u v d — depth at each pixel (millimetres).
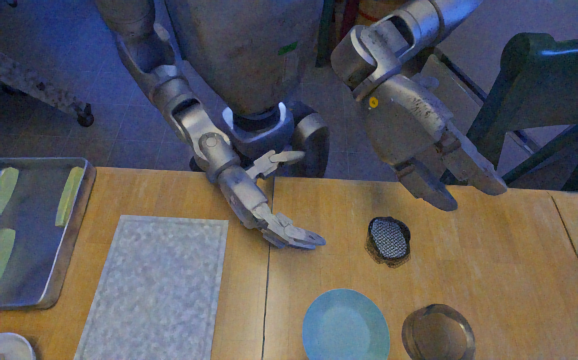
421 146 321
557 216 533
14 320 426
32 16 1935
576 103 474
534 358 426
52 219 495
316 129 682
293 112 677
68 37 1852
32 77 1241
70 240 465
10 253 464
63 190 509
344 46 332
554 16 905
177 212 512
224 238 489
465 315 450
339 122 1608
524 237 512
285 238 390
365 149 1530
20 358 399
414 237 505
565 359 427
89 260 469
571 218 532
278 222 394
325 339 424
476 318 448
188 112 434
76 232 480
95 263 467
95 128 1533
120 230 489
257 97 480
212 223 500
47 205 506
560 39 912
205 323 429
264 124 582
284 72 468
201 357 409
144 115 1584
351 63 331
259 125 579
